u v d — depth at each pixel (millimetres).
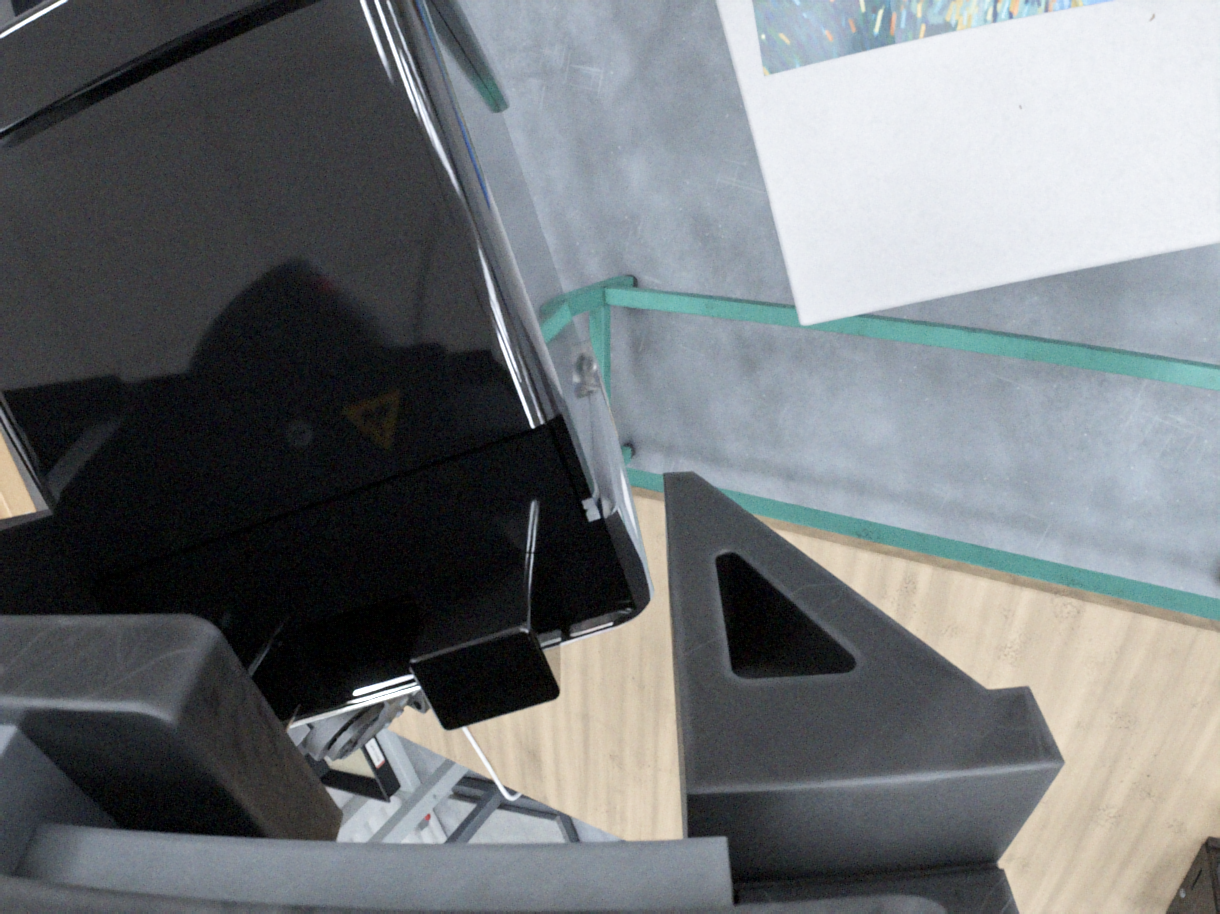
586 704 626
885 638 68
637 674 583
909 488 1261
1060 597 401
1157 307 975
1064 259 359
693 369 1372
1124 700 403
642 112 1225
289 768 50
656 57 1177
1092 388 1059
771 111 400
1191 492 1041
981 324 1104
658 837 654
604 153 1287
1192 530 1059
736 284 1269
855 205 399
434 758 2356
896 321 1039
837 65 374
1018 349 972
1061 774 440
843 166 394
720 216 1235
